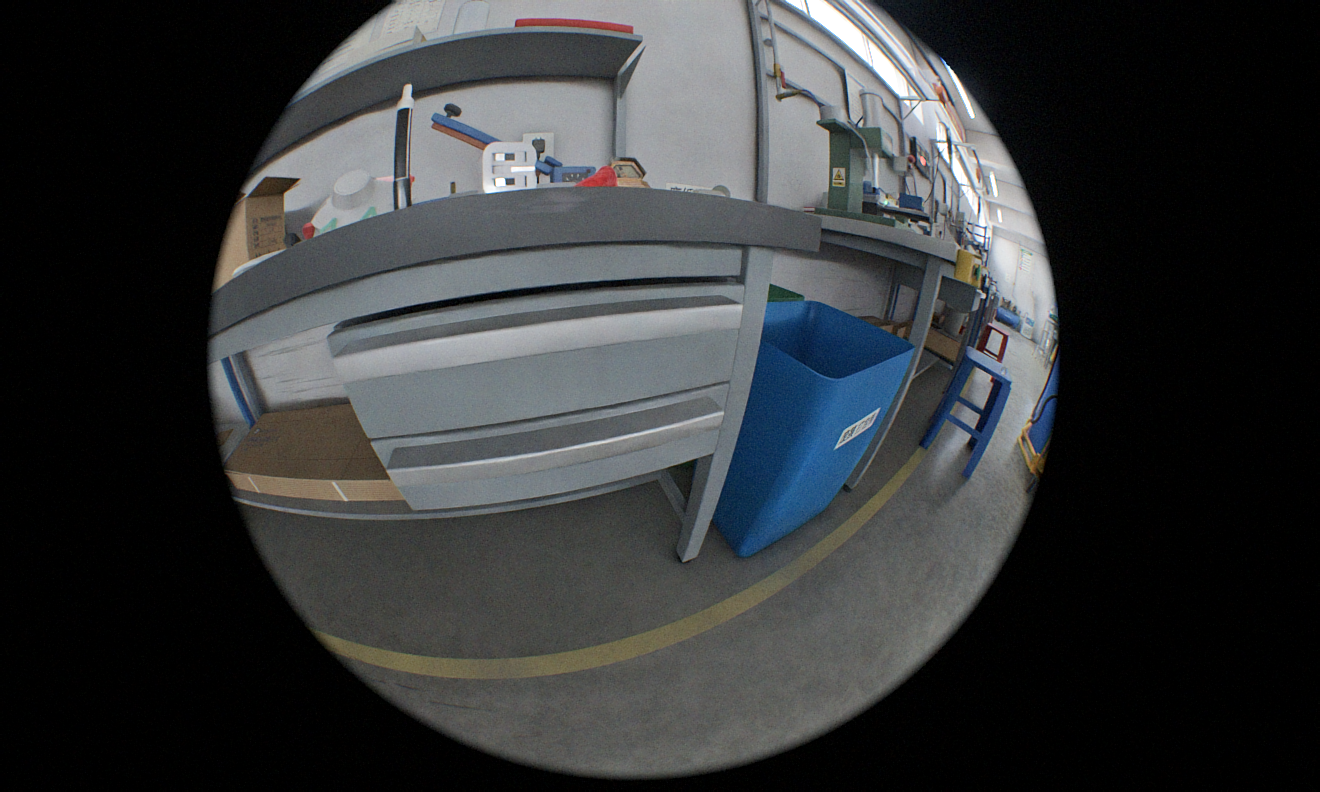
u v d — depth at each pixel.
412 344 0.174
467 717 0.180
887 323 1.326
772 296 0.901
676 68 0.665
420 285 0.207
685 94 0.719
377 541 0.518
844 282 1.340
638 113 0.715
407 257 0.155
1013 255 3.001
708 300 0.264
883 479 0.748
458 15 0.293
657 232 0.210
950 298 0.866
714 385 0.340
